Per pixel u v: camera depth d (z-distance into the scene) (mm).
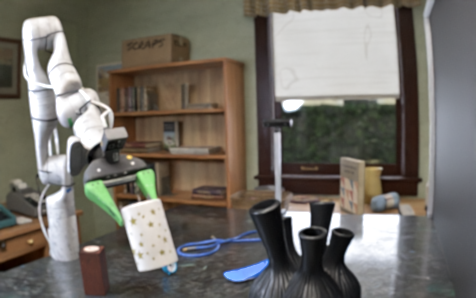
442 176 1220
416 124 2208
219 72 2647
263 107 2559
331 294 669
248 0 2484
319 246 663
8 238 1647
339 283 701
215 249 1243
